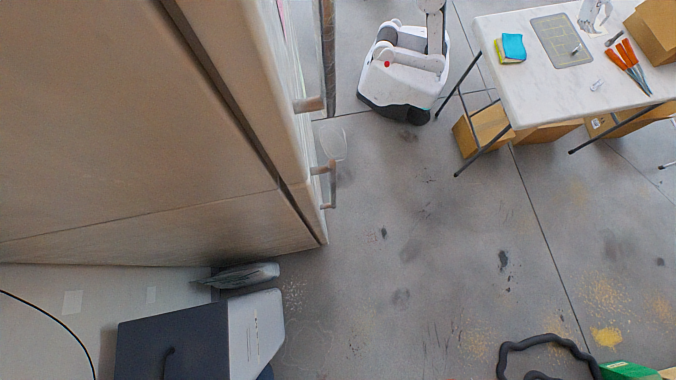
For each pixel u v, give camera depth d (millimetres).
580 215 1664
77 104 182
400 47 1641
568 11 1196
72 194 306
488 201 1692
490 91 1947
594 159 1781
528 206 1682
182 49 163
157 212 427
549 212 1670
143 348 726
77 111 188
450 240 1617
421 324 1477
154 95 189
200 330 739
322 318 1486
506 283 1542
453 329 1469
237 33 156
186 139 248
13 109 175
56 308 639
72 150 229
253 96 211
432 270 1564
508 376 1401
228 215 520
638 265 1572
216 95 209
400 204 1687
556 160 1779
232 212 506
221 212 492
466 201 1692
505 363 1383
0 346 526
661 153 1794
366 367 1414
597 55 1120
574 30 1158
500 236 1625
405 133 1842
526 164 1770
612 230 1635
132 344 729
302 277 1553
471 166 1766
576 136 1834
